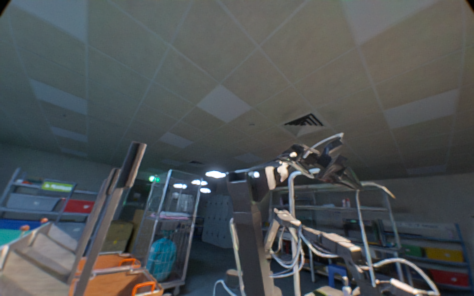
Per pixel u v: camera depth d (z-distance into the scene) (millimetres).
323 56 1481
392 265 4236
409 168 3858
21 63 1860
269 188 260
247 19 1258
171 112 2518
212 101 2173
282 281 3118
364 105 2027
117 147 4267
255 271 256
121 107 2521
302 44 1396
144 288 1316
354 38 1324
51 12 1325
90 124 3162
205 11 1234
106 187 960
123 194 6319
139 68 1785
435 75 1573
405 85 1710
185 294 2292
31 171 4940
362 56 1455
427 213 4095
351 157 3559
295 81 1759
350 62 1518
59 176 5310
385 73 1598
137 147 564
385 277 2863
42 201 2737
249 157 4113
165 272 2174
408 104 1952
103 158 5416
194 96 2120
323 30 1288
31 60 1816
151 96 2206
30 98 2515
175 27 1358
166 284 2114
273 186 271
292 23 1259
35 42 1600
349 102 1997
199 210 11903
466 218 3638
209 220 6607
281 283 3016
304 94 1925
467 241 3528
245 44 1433
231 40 1412
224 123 2677
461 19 1120
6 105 2760
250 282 263
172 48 1527
